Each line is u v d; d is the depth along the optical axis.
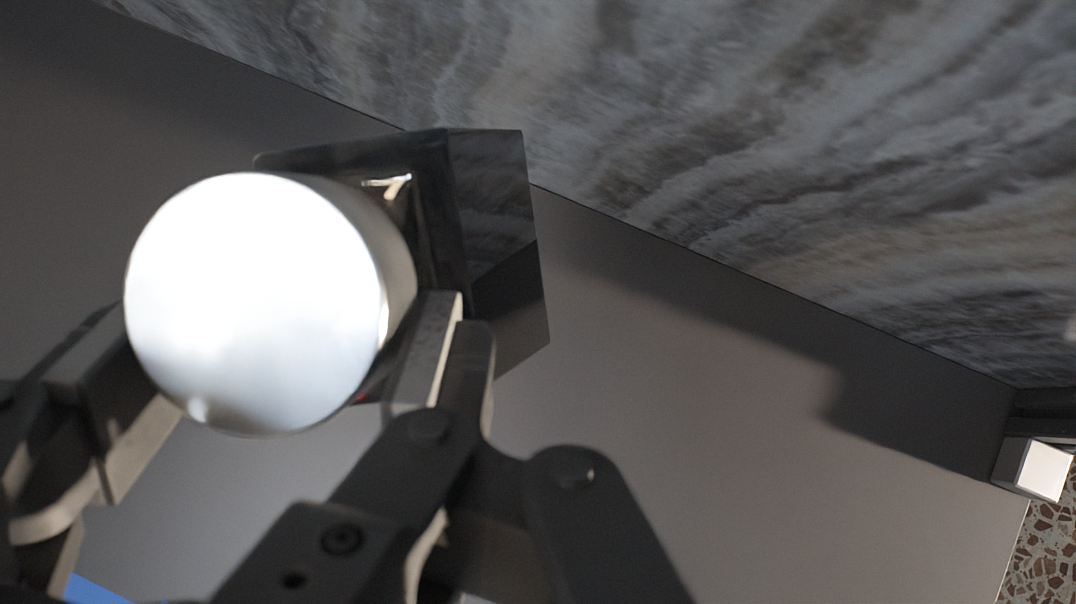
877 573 0.456
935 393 0.471
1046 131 0.211
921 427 0.468
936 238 0.311
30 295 0.481
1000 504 0.461
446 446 0.097
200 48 0.504
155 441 0.127
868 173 0.282
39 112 0.498
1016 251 0.291
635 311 0.478
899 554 0.457
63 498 0.105
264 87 0.500
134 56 0.504
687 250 0.484
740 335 0.476
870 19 0.198
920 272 0.354
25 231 0.487
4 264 0.484
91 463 0.111
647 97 0.299
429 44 0.340
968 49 0.193
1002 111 0.211
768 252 0.422
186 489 0.464
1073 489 1.244
